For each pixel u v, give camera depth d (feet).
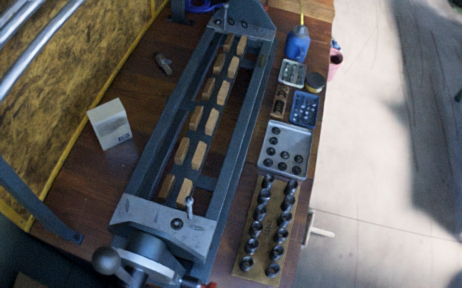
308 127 2.988
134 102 3.039
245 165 2.758
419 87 7.590
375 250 5.298
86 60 2.593
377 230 5.504
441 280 4.948
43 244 2.677
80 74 2.567
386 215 5.669
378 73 7.693
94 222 2.400
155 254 1.695
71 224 2.372
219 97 2.606
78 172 2.614
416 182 6.082
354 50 8.081
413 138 6.681
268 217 2.483
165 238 1.726
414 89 7.527
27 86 1.941
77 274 3.507
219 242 2.303
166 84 3.180
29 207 1.785
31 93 2.005
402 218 5.645
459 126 7.016
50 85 2.201
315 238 5.390
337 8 9.099
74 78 2.495
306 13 3.923
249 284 2.239
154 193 2.570
